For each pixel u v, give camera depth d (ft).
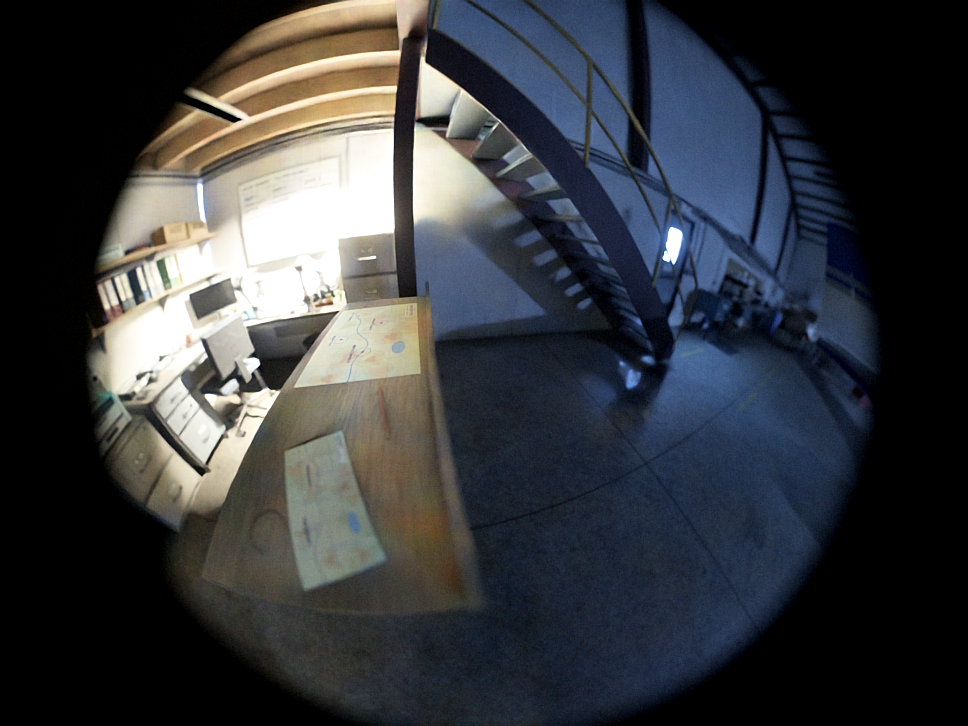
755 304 11.882
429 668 1.106
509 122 2.858
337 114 3.169
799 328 19.031
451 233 6.626
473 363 7.482
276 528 0.618
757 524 1.963
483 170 5.628
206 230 3.187
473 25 2.740
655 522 2.908
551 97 4.997
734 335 12.701
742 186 8.202
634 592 1.899
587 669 0.989
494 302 8.354
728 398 5.909
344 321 2.663
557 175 3.617
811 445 2.826
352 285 4.815
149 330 1.903
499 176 5.625
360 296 5.018
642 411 5.636
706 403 5.768
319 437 1.155
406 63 1.561
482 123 3.898
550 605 1.984
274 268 5.350
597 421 5.374
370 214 5.606
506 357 7.897
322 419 1.283
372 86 2.407
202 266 3.751
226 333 3.115
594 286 8.939
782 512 1.801
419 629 1.615
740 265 11.401
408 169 2.650
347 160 4.415
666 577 1.944
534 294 8.581
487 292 8.068
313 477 0.910
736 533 2.064
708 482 3.339
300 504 0.761
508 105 2.646
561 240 7.498
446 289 7.619
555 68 2.173
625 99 5.038
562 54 3.760
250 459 0.877
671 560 2.178
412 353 2.067
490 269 7.623
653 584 1.917
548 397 6.176
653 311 6.405
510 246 7.330
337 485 0.908
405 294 3.749
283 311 4.908
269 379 5.833
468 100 2.830
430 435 1.291
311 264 4.535
